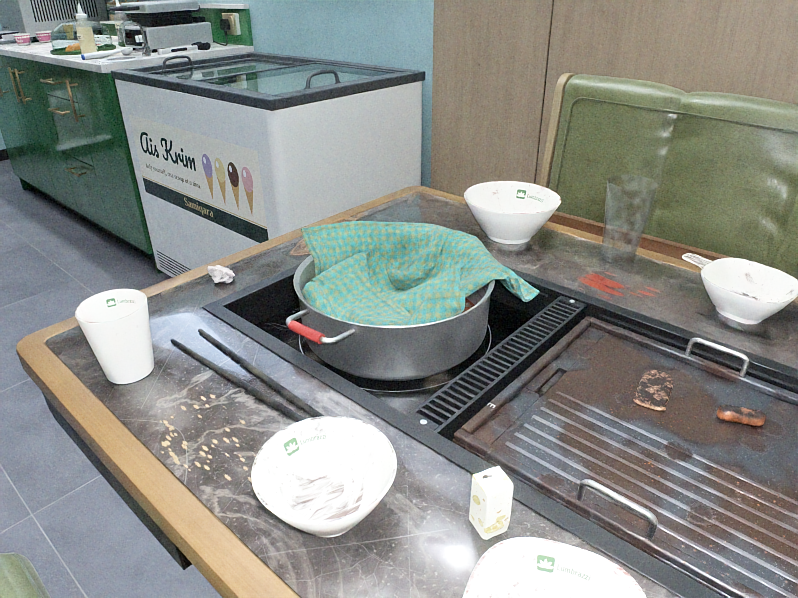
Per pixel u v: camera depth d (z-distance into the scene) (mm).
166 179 2047
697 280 839
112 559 1265
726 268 790
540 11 1560
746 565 445
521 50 1642
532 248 936
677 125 1324
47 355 677
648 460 547
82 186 2680
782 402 619
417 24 1868
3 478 1467
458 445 574
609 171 1454
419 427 568
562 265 882
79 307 605
